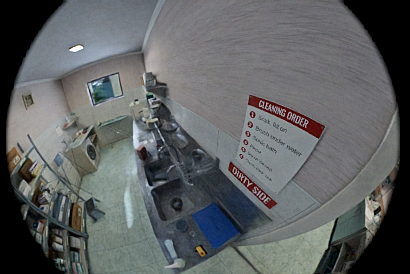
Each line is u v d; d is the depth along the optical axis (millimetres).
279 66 200
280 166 288
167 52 769
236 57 295
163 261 838
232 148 485
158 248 995
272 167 317
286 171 272
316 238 739
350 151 102
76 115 1944
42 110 648
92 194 1485
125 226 1173
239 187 527
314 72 134
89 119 2294
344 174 115
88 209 1028
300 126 206
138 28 934
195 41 423
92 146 2114
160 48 900
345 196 100
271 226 371
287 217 287
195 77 547
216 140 580
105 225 1069
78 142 1598
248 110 338
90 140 2115
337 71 87
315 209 184
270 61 213
